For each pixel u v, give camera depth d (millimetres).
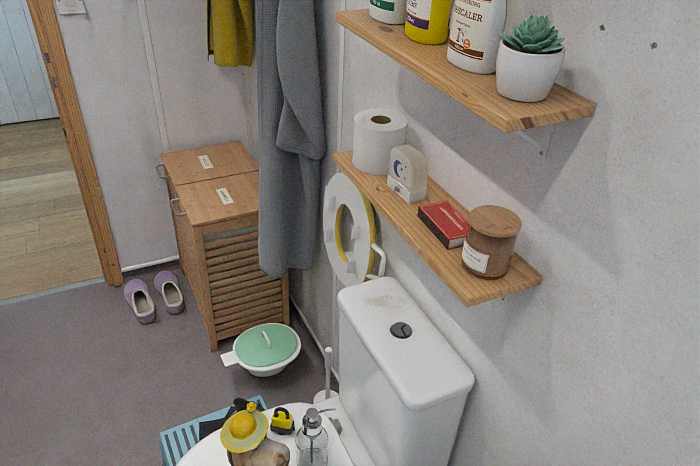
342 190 1552
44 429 1970
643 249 760
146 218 2461
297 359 2260
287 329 2174
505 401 1138
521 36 738
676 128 681
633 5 696
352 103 1468
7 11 3462
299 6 1427
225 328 2258
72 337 2311
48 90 3786
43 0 1865
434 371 1205
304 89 1528
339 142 1595
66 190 3189
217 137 2399
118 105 2156
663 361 773
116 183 2318
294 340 2130
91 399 2074
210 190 2090
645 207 743
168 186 2365
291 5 1423
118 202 2367
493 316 1108
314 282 2109
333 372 2124
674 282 730
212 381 2157
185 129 2319
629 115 734
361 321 1317
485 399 1204
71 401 2065
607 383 875
